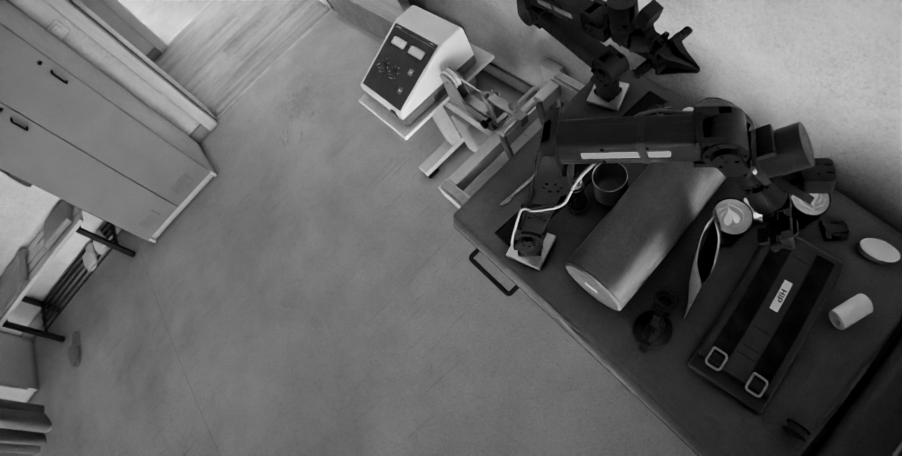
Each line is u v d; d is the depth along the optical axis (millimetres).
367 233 2060
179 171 2453
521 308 1672
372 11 2294
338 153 2335
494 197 1152
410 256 1930
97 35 2083
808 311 760
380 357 1794
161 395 2136
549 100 1382
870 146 788
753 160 523
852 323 722
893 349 711
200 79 3249
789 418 732
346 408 1756
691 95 1175
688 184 843
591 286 891
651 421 1363
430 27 1404
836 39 690
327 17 2928
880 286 748
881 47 625
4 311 2271
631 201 872
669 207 839
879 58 642
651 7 759
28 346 2745
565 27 1058
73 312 2726
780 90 898
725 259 891
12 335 2685
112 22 3344
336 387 1809
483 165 1377
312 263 2106
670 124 558
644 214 844
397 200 2073
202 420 1982
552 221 1070
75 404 2370
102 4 3207
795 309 771
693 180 843
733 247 893
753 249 876
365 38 2666
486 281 1764
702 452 777
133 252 2671
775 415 744
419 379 1701
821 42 722
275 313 2070
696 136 532
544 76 1696
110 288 2651
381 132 2284
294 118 2592
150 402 2146
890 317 721
